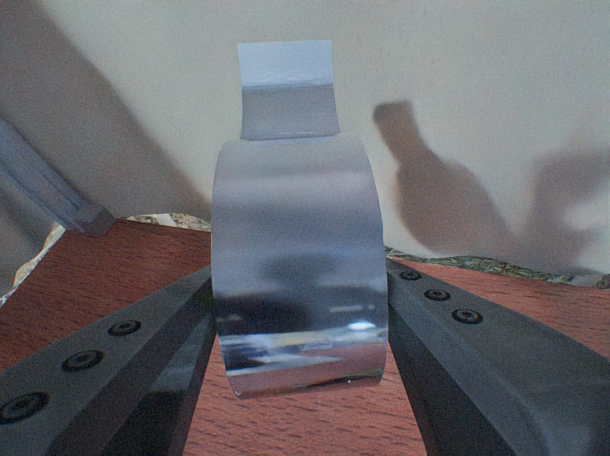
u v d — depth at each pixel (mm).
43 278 511
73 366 55
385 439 343
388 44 266
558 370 50
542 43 234
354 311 90
